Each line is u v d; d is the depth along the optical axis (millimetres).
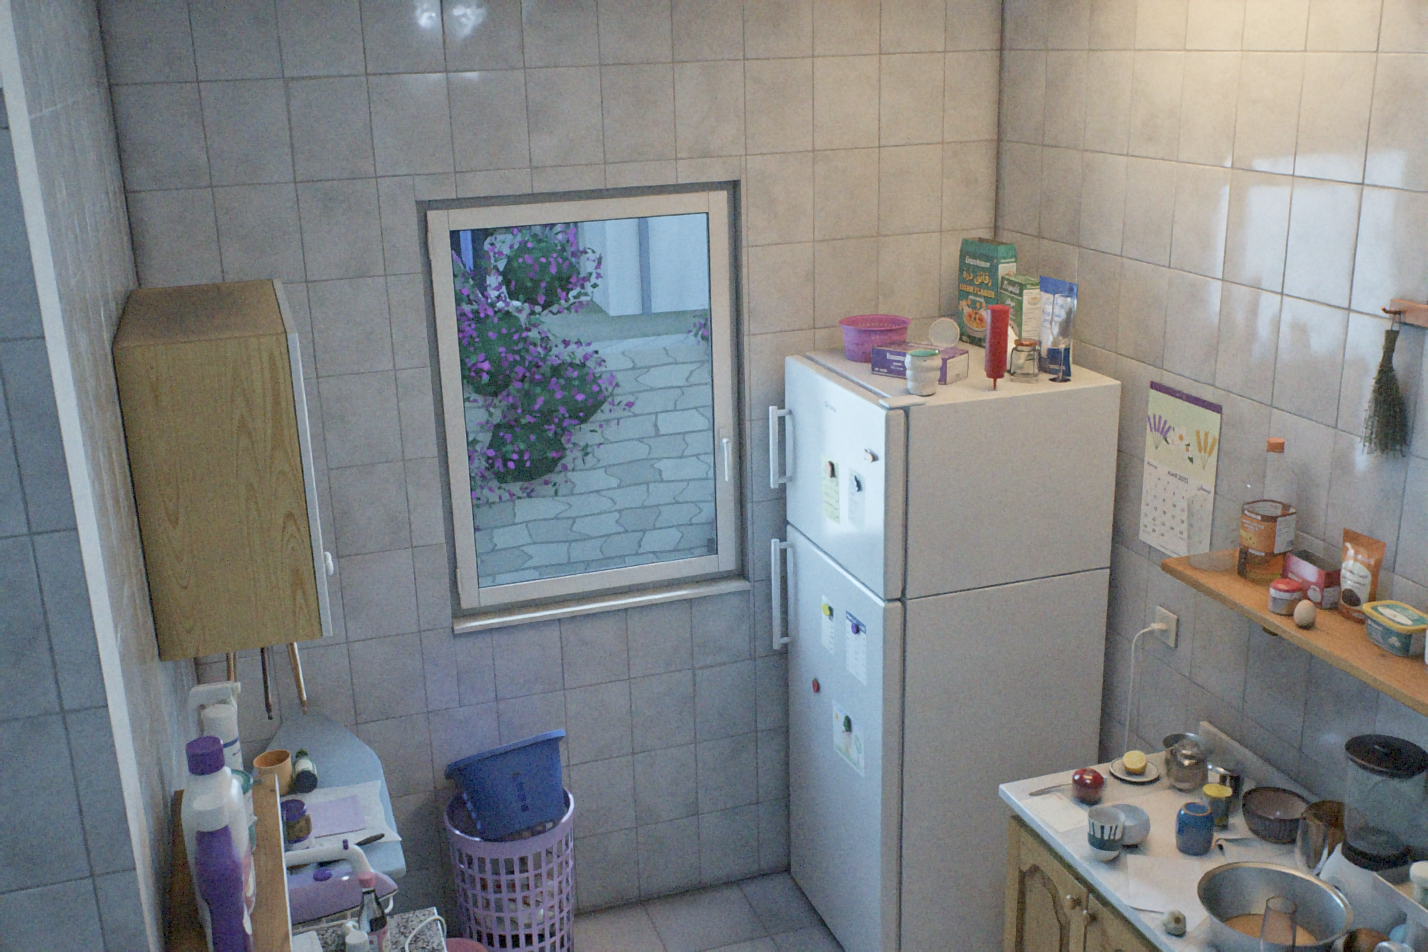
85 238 2427
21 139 1795
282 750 3564
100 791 1969
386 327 3798
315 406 3799
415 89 3651
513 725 4241
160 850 2376
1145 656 3794
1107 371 3802
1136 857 3112
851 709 3921
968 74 4106
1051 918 3311
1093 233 3785
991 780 3888
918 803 3833
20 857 1960
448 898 4337
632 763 4403
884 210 4144
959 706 3785
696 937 4364
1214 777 3256
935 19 4028
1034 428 3614
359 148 3649
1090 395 3638
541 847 3933
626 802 4435
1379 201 2832
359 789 3540
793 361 4027
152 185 3524
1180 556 3588
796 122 3988
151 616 2756
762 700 4483
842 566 3889
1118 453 3799
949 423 3534
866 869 3959
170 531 2757
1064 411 3627
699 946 4321
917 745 3779
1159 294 3546
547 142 3791
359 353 3795
